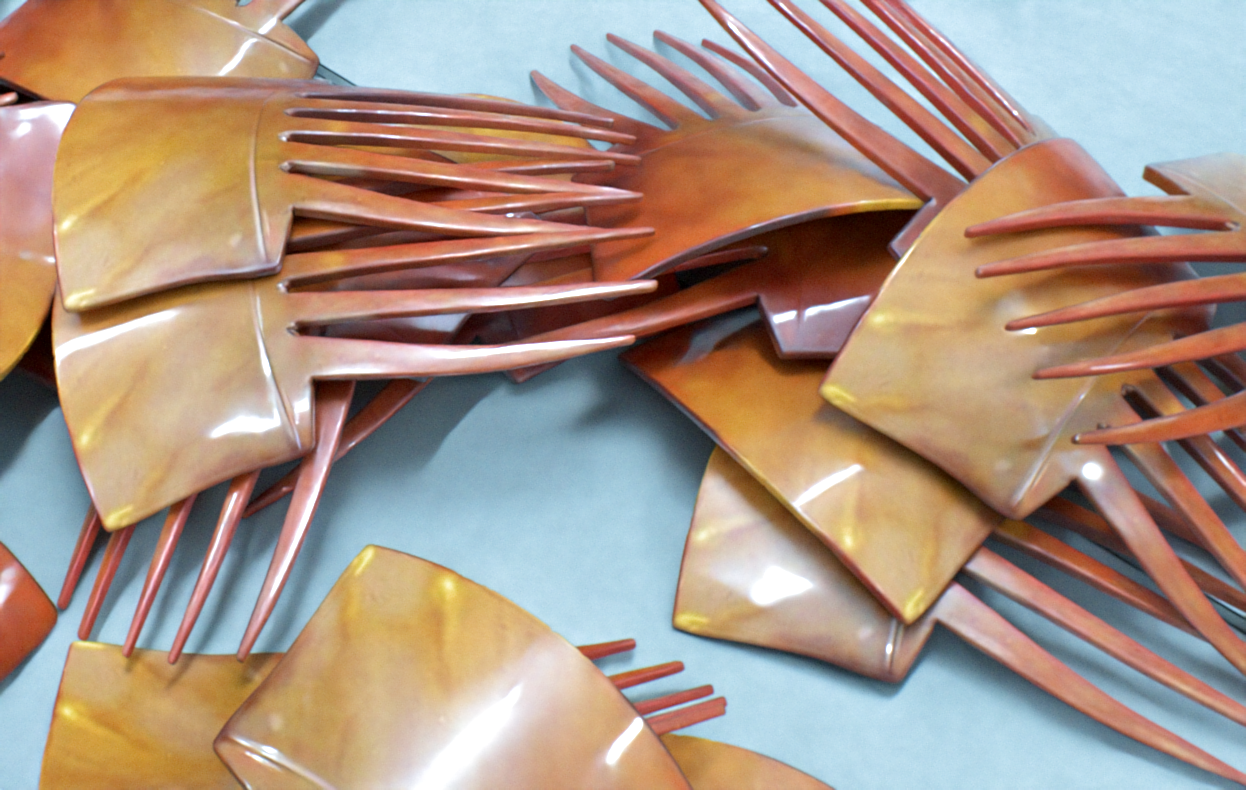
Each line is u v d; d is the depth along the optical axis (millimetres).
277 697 328
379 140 436
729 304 422
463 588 337
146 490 404
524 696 324
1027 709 396
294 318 410
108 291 415
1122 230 422
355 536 426
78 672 398
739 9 536
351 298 410
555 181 426
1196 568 405
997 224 403
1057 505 410
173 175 428
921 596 390
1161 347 391
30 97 518
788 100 466
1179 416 386
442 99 458
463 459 439
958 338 400
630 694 400
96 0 514
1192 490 395
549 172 434
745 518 410
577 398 450
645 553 422
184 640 392
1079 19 531
